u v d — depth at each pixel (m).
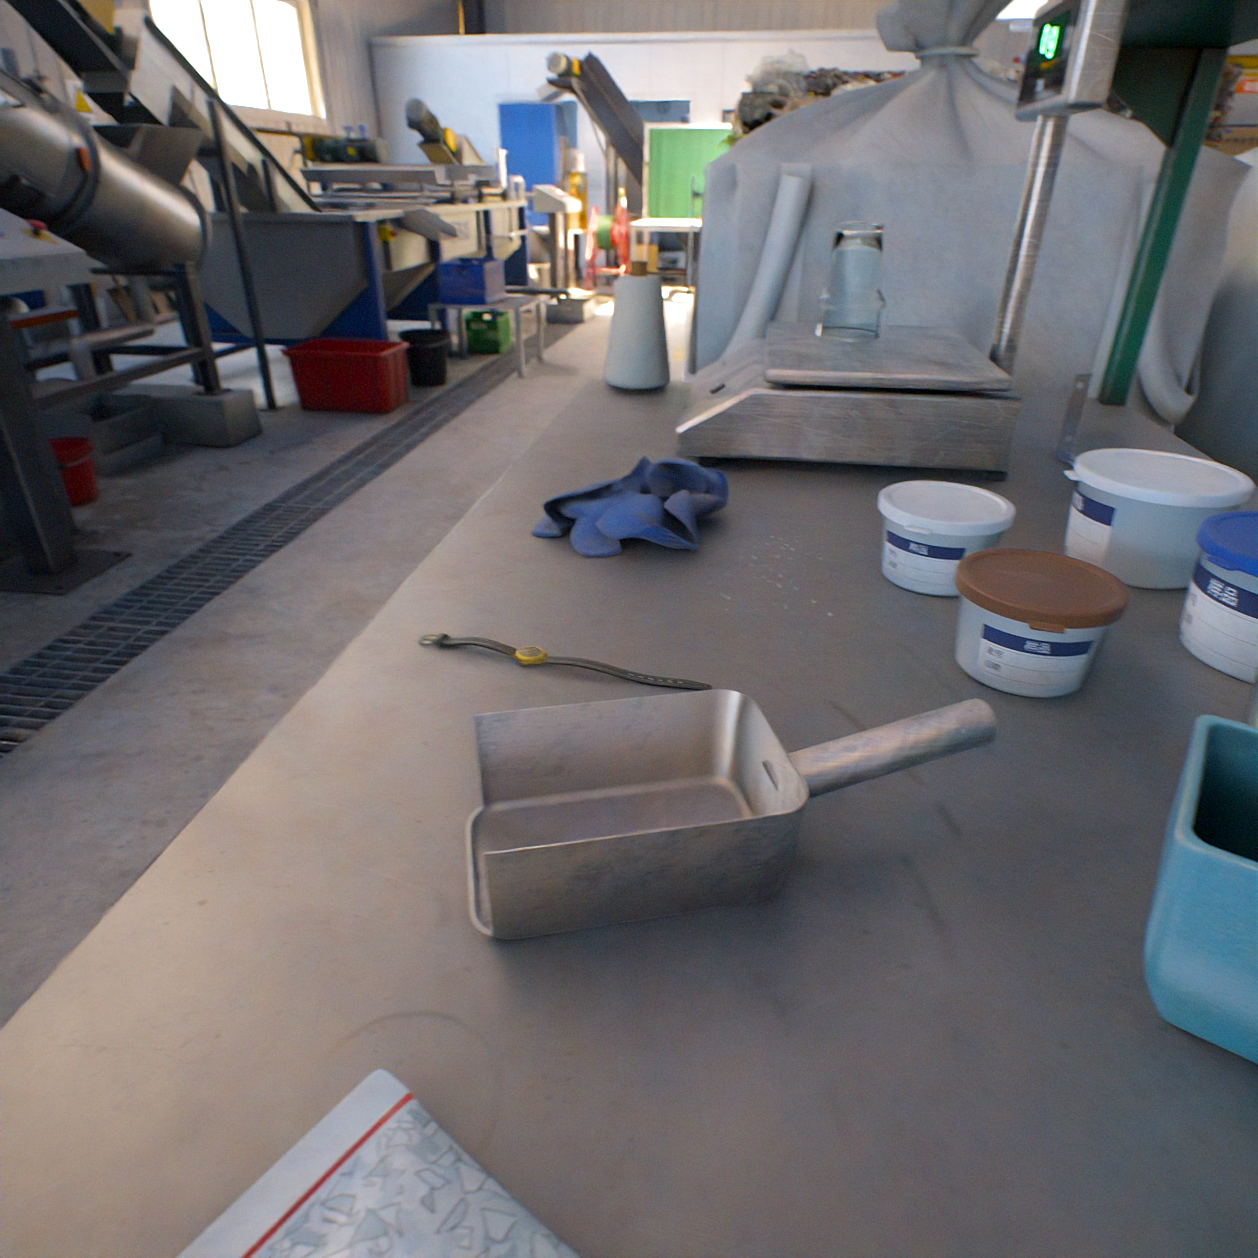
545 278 9.048
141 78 3.537
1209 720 0.306
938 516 0.575
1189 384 1.505
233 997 0.303
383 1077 0.259
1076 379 0.867
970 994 0.306
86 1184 0.246
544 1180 0.248
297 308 4.754
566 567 0.641
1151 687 0.493
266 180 4.406
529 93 11.081
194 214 3.776
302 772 0.417
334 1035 0.289
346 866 0.361
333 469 3.616
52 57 6.299
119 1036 0.288
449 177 6.412
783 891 0.350
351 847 0.371
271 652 2.214
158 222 3.549
